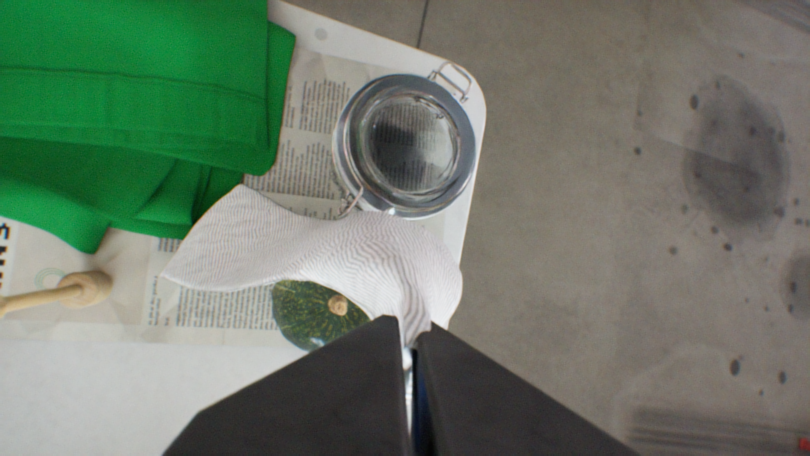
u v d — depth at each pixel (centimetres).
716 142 142.5
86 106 26.0
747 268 144.0
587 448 5.6
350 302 26.9
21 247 26.2
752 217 145.6
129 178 26.3
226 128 28.8
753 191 146.3
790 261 149.9
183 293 28.6
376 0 111.0
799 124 154.3
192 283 24.5
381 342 8.5
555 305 122.3
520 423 6.0
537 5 124.9
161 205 27.0
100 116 26.2
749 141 146.8
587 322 125.1
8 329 25.8
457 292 17.3
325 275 15.6
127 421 27.4
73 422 26.5
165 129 27.1
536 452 5.3
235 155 29.3
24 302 19.1
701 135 140.7
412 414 8.4
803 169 153.8
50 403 26.3
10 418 25.7
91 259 27.2
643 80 134.9
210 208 27.9
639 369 129.6
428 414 6.4
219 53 28.0
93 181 25.7
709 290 138.8
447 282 16.3
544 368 120.4
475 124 35.3
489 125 118.8
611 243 128.7
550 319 121.6
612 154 130.2
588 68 129.1
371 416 5.7
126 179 26.2
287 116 31.0
